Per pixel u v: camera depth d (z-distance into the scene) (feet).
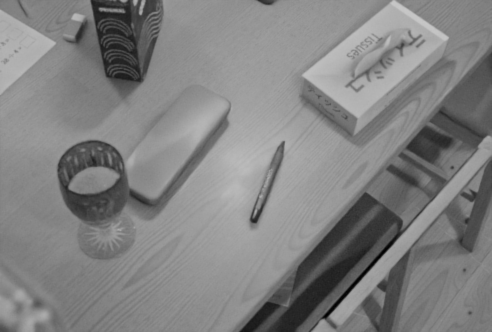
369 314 6.047
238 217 3.842
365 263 4.728
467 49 4.452
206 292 3.631
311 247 3.813
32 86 4.218
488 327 6.022
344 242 4.782
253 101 4.213
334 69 4.134
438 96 4.270
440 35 4.282
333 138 4.104
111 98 4.193
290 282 4.618
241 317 3.574
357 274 4.701
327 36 4.469
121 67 4.168
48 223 3.792
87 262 3.691
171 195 3.894
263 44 4.423
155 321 3.550
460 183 3.675
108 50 4.071
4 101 4.161
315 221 3.843
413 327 6.003
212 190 3.917
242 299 3.619
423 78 4.332
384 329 5.856
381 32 4.280
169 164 3.859
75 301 3.588
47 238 3.750
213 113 4.028
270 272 3.694
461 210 6.554
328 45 4.435
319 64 4.149
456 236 6.425
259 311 4.532
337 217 3.883
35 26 4.439
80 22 4.413
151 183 3.799
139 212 3.839
